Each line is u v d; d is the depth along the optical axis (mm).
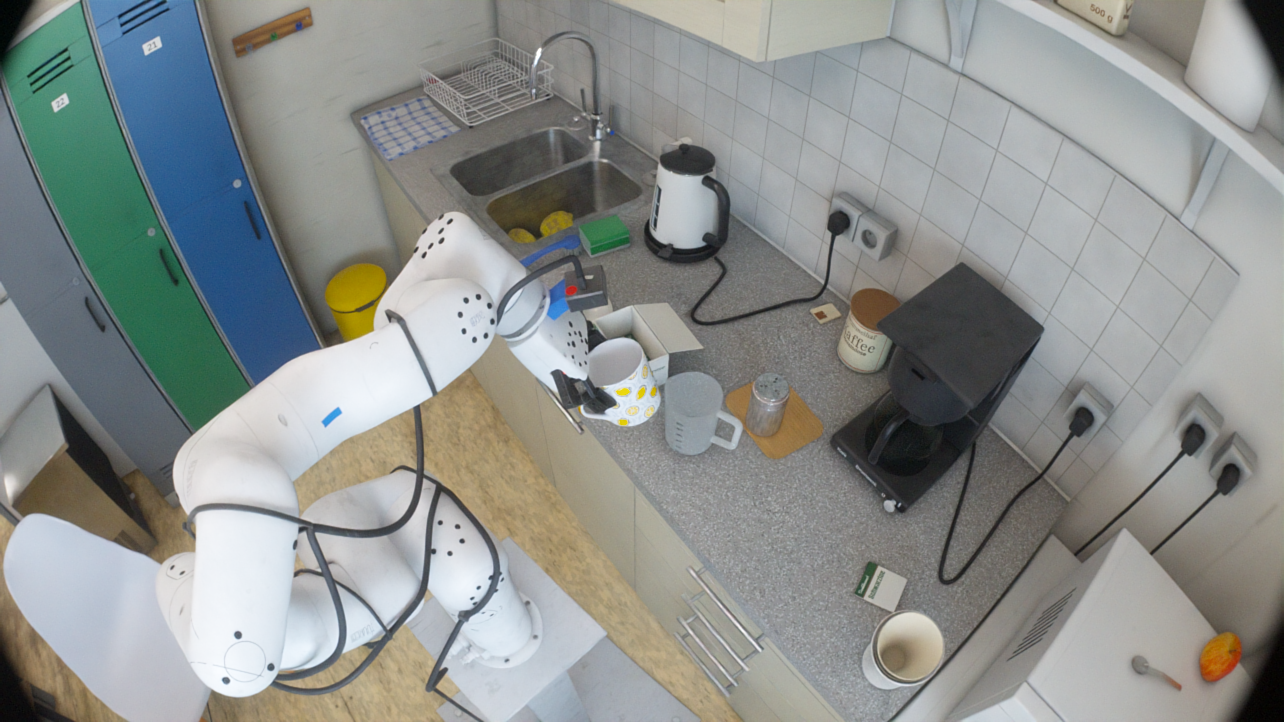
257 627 364
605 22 1573
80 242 1188
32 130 903
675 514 1016
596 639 851
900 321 870
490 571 621
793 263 1420
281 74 1719
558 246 1396
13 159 895
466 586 605
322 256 2282
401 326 499
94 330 1354
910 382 867
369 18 1795
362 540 564
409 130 1847
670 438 1110
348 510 592
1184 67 503
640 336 1230
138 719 1003
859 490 1038
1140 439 816
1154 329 724
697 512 1018
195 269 1519
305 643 461
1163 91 440
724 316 1308
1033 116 769
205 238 1489
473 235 606
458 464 2122
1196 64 413
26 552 929
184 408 1744
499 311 634
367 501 625
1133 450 836
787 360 1231
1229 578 672
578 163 1686
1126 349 785
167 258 1431
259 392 456
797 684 1008
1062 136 740
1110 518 921
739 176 1450
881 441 932
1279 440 545
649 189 1601
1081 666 602
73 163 1055
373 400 495
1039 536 954
